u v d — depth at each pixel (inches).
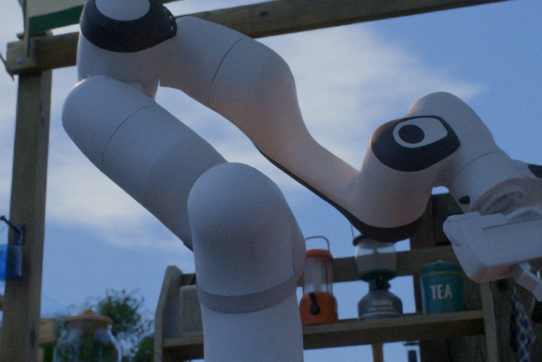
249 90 53.28
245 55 53.64
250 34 112.34
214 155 49.79
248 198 43.59
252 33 112.19
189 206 44.55
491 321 93.17
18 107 117.47
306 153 56.01
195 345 99.56
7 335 107.50
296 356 44.91
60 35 117.96
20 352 106.46
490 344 92.45
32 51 118.07
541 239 49.86
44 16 115.19
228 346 44.29
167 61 53.97
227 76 53.45
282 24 111.63
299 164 55.68
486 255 48.01
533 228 50.43
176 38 54.09
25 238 111.14
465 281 109.12
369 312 97.06
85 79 51.44
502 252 48.45
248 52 53.78
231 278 44.44
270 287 44.66
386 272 98.70
